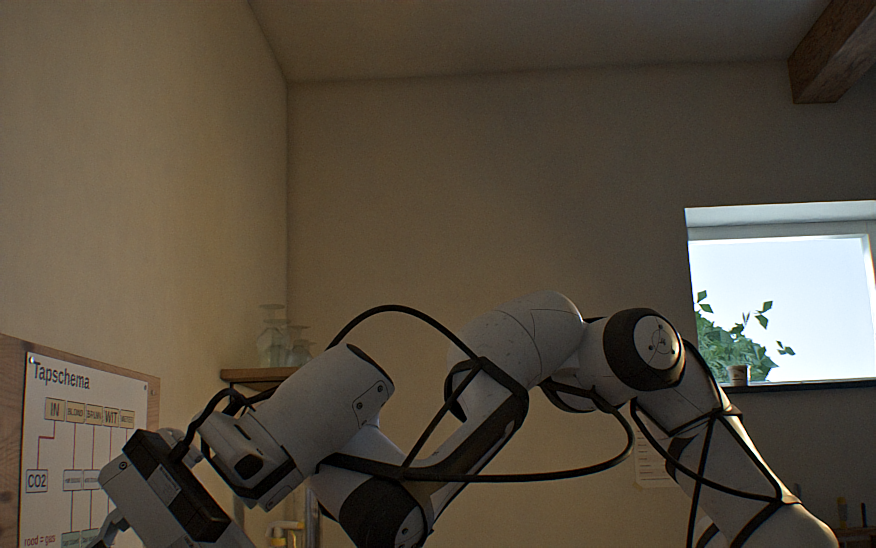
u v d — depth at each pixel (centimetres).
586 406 112.6
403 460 86.5
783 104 306.1
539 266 297.3
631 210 300.1
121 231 157.9
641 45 296.7
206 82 214.9
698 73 310.2
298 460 80.6
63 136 135.9
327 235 303.4
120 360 155.0
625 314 104.8
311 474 87.4
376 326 295.3
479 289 296.5
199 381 199.6
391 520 82.1
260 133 270.2
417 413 288.1
